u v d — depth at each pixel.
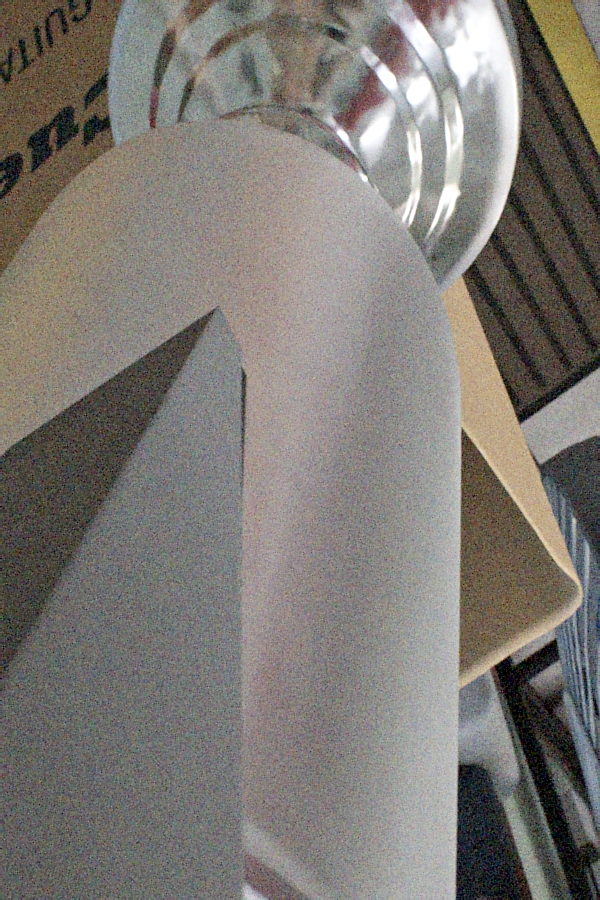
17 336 0.149
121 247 0.159
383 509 0.145
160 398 0.094
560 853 2.159
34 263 0.165
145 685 0.071
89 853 0.058
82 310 0.149
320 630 0.126
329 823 0.114
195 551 0.087
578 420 2.192
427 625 0.144
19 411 0.136
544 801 2.201
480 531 0.453
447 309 0.424
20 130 0.431
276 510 0.132
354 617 0.131
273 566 0.127
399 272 0.176
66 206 0.176
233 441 0.105
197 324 0.116
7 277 0.169
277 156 0.177
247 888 0.100
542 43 1.699
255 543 0.128
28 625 0.062
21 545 0.079
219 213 0.164
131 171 0.175
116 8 0.430
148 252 0.157
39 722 0.058
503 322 1.993
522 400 2.114
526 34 1.682
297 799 0.112
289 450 0.139
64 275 0.157
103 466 0.085
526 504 0.400
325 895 0.108
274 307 0.154
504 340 2.018
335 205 0.175
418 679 0.137
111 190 0.172
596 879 2.477
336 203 0.175
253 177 0.172
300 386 0.147
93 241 0.162
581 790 2.694
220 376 0.109
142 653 0.072
